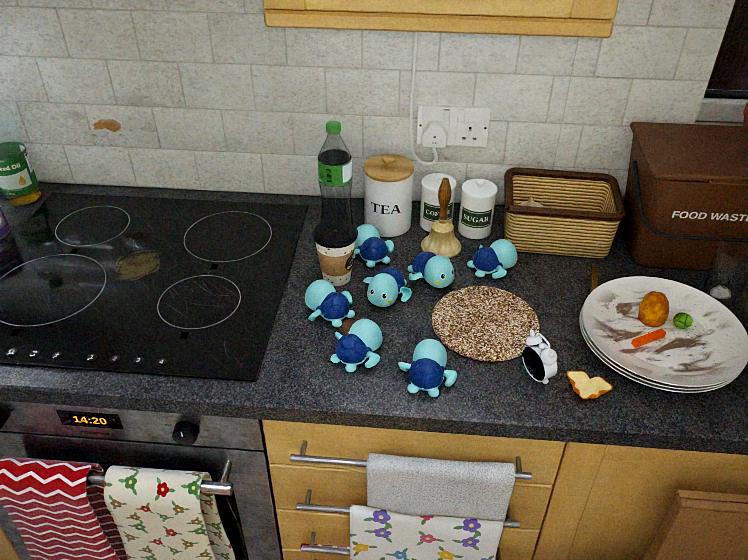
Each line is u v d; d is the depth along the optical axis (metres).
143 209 1.480
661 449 1.071
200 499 1.242
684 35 1.244
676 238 1.191
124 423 1.155
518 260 1.350
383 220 1.383
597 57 1.284
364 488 1.212
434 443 1.113
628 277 1.249
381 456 1.102
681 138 1.276
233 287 1.274
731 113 1.494
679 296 1.220
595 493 1.168
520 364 1.128
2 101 1.457
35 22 1.339
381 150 1.448
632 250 1.342
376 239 1.324
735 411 1.051
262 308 1.227
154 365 1.117
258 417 1.080
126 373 1.112
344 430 1.113
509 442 1.094
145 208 1.484
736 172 1.178
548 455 1.106
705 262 1.307
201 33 1.323
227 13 1.295
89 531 1.233
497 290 1.262
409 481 1.108
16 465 1.171
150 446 1.190
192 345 1.153
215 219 1.450
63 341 1.161
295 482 1.219
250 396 1.074
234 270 1.314
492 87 1.339
